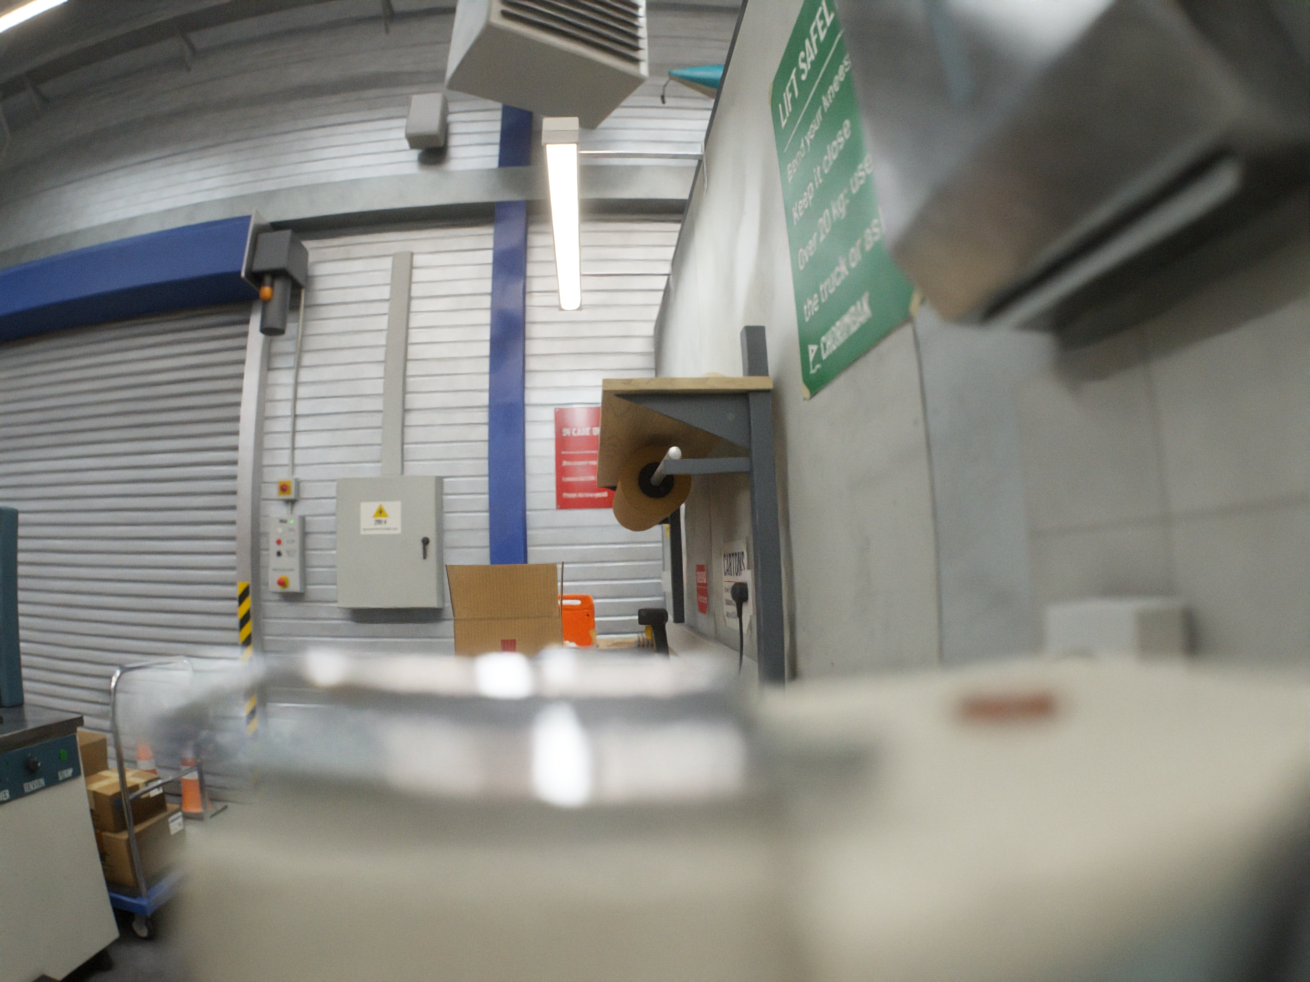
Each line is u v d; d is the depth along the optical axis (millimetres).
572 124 1609
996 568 540
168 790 2788
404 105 3478
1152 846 76
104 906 1257
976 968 70
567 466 3301
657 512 1509
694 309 2120
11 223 3116
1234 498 276
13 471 2894
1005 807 92
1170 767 91
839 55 785
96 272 2757
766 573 1141
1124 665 184
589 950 80
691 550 2344
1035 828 82
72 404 2997
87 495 2950
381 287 3328
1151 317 332
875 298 766
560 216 2002
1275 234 237
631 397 1173
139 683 108
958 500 605
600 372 3383
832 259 897
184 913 74
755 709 136
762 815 111
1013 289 372
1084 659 206
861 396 834
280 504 3136
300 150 3380
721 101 1554
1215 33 170
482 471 3263
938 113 347
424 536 3054
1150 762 96
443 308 3345
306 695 3030
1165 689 144
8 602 1337
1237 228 260
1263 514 255
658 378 1155
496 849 91
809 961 75
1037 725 136
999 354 524
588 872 84
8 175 3148
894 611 750
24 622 2797
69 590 2868
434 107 3252
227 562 3008
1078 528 416
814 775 96
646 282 3466
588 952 80
